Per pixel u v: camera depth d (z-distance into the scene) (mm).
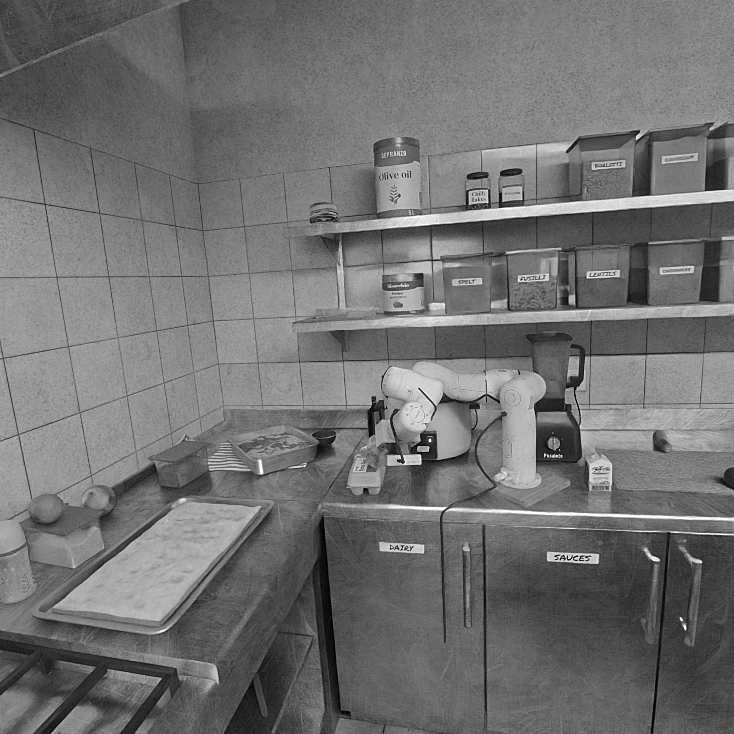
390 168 1570
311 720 1431
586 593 1237
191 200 1938
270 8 1789
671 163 1397
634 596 1211
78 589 961
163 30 1763
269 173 1912
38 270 1229
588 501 1252
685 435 1684
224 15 1831
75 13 865
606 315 1462
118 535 1223
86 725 727
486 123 1705
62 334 1302
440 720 1411
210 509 1294
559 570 1241
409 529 1312
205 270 2034
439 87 1716
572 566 1232
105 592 945
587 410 1800
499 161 1720
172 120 1816
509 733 1487
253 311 2040
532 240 1747
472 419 1903
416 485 1422
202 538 1140
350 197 1860
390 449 1195
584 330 1767
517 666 1321
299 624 1425
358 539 1352
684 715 1242
